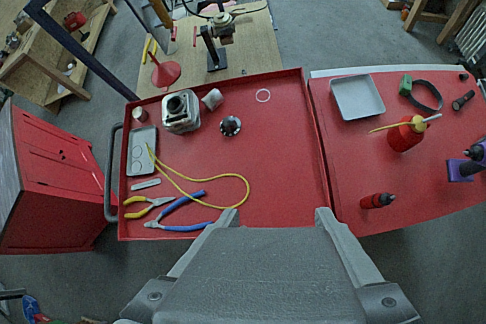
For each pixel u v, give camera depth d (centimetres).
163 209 56.1
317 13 170.8
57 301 138.9
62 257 149.7
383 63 147.1
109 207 59.1
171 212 55.5
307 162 53.1
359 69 59.8
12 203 65.5
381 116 53.7
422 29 149.9
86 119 183.9
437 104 51.3
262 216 51.5
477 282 89.0
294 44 164.3
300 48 162.3
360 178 50.6
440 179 46.1
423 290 100.5
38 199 80.4
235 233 5.2
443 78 52.8
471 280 91.3
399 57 146.2
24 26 113.0
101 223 136.4
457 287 93.5
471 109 48.3
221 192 54.7
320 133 56.1
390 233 116.2
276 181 53.1
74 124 186.2
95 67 50.6
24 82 148.9
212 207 54.1
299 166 53.1
